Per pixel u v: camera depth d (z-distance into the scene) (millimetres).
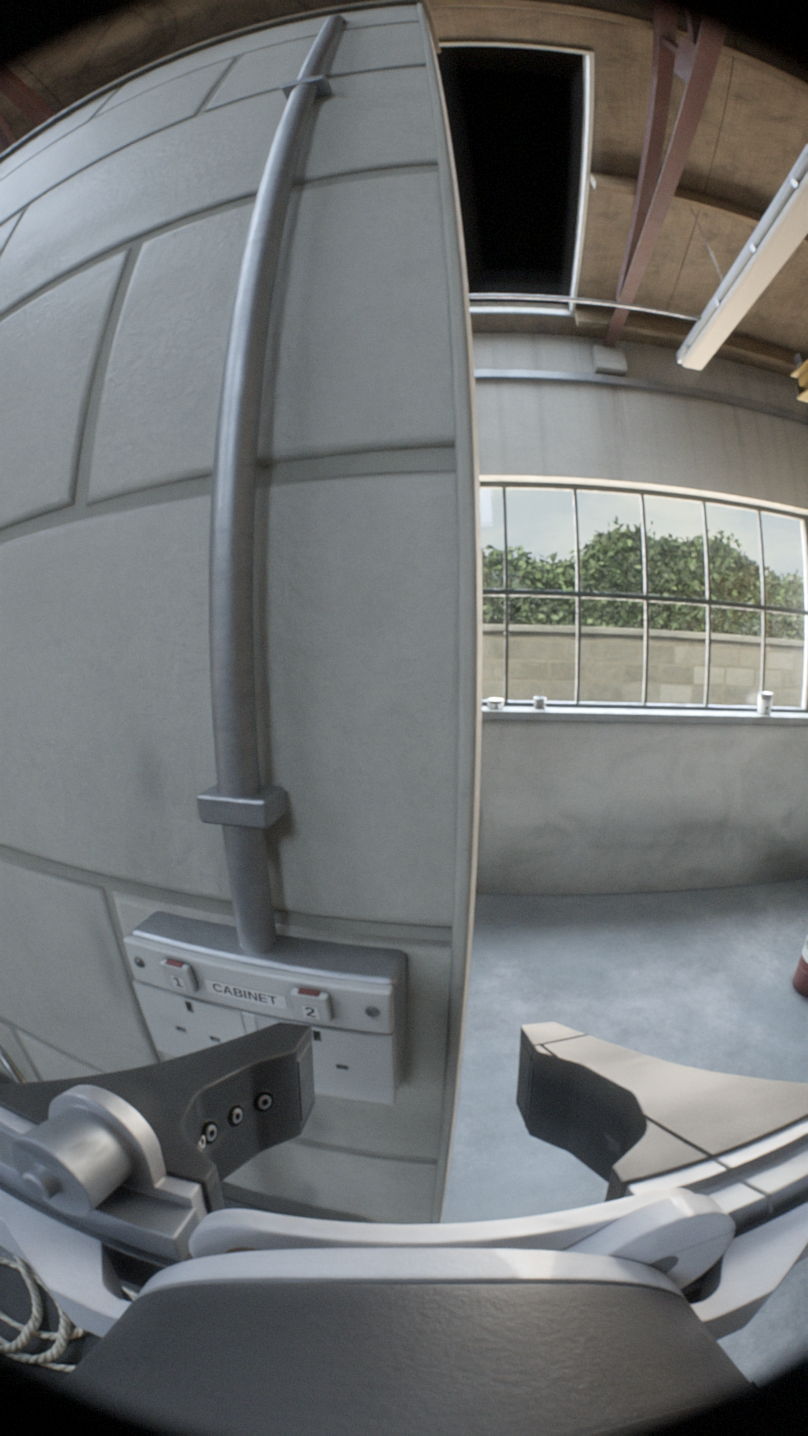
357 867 245
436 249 189
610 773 2730
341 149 177
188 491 233
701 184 935
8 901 304
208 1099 72
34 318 229
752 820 2619
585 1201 884
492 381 2488
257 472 226
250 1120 82
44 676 261
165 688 247
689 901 2602
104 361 229
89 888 282
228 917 265
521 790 2824
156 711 250
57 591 251
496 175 1249
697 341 1463
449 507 213
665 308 1909
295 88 143
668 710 2722
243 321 187
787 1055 1236
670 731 2639
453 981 242
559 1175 1009
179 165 190
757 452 2275
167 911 270
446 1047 252
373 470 218
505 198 1396
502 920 2630
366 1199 303
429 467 214
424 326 199
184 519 232
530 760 2791
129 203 201
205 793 226
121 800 263
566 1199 907
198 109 172
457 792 227
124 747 257
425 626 223
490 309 2208
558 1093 88
